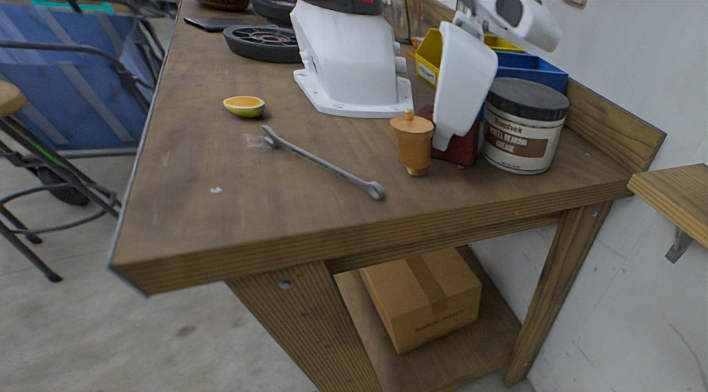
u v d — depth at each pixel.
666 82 0.424
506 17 0.263
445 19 0.855
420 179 0.358
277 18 0.620
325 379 0.489
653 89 0.442
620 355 0.677
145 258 0.219
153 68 1.336
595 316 0.711
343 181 0.326
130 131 1.254
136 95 1.209
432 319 0.856
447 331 0.957
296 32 0.449
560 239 0.583
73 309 1.028
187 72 0.427
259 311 0.333
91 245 1.202
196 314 1.097
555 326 0.882
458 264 0.913
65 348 0.946
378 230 0.302
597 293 0.681
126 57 1.227
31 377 0.880
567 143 0.522
